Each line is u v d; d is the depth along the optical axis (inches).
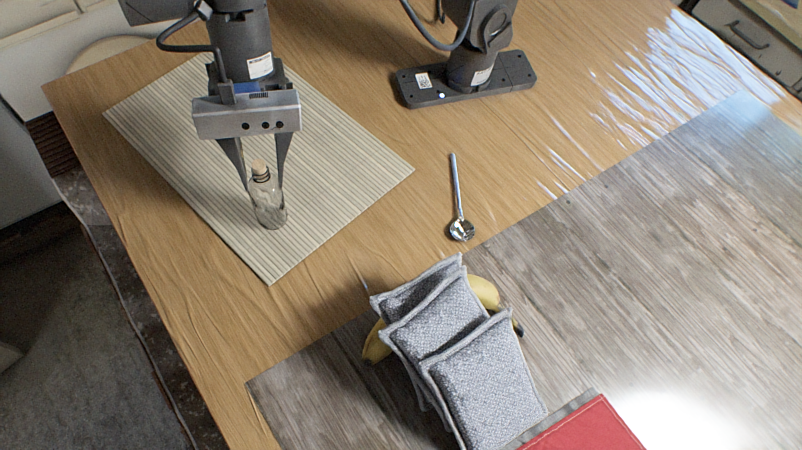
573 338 18.54
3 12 36.89
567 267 19.73
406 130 22.65
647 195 21.05
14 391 56.83
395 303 16.22
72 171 23.67
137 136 22.57
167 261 20.09
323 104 23.20
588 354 18.29
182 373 21.44
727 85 23.51
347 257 20.05
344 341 18.61
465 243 20.25
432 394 16.44
